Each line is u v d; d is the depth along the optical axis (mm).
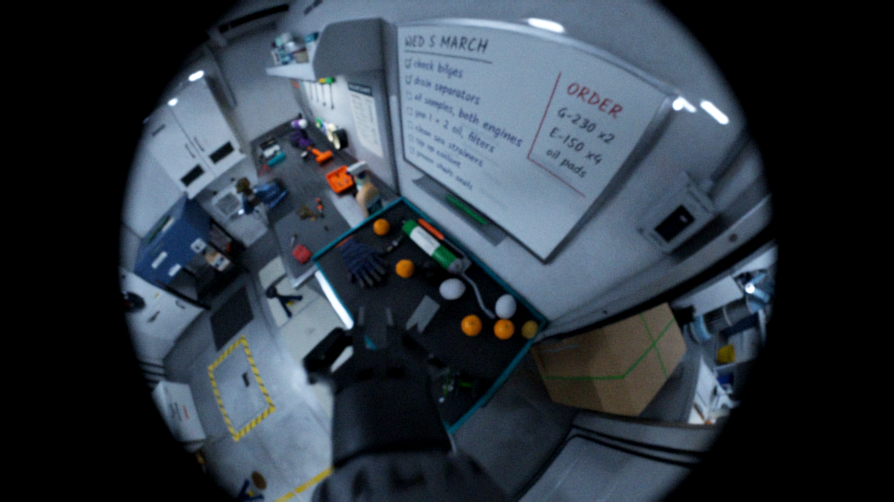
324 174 1054
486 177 435
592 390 804
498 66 244
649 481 288
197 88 471
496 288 659
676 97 101
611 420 810
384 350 163
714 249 124
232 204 1346
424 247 678
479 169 435
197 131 653
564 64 179
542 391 1261
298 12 422
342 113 739
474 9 190
